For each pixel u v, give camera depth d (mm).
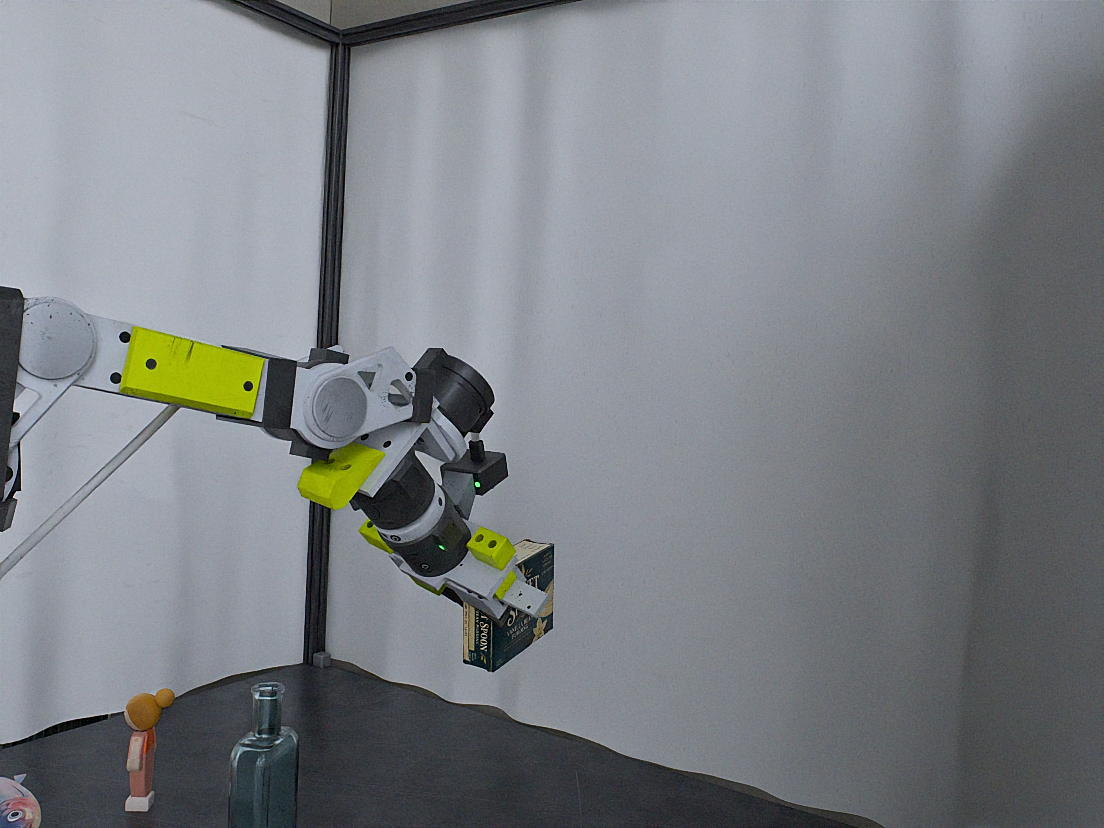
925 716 922
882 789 964
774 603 1025
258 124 1271
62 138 1044
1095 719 854
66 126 1047
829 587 987
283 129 1307
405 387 667
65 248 1059
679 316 1075
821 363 986
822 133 985
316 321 1368
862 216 967
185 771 998
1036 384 879
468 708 1282
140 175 1129
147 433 614
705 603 1065
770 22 1021
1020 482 889
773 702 1024
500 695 1243
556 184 1167
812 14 993
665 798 1001
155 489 1168
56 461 1071
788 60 1010
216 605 1274
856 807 984
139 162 1127
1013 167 889
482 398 729
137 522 1154
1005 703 898
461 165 1252
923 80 934
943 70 918
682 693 1075
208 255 1213
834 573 985
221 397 573
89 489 590
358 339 1377
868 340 968
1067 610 862
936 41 924
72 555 1102
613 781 1037
